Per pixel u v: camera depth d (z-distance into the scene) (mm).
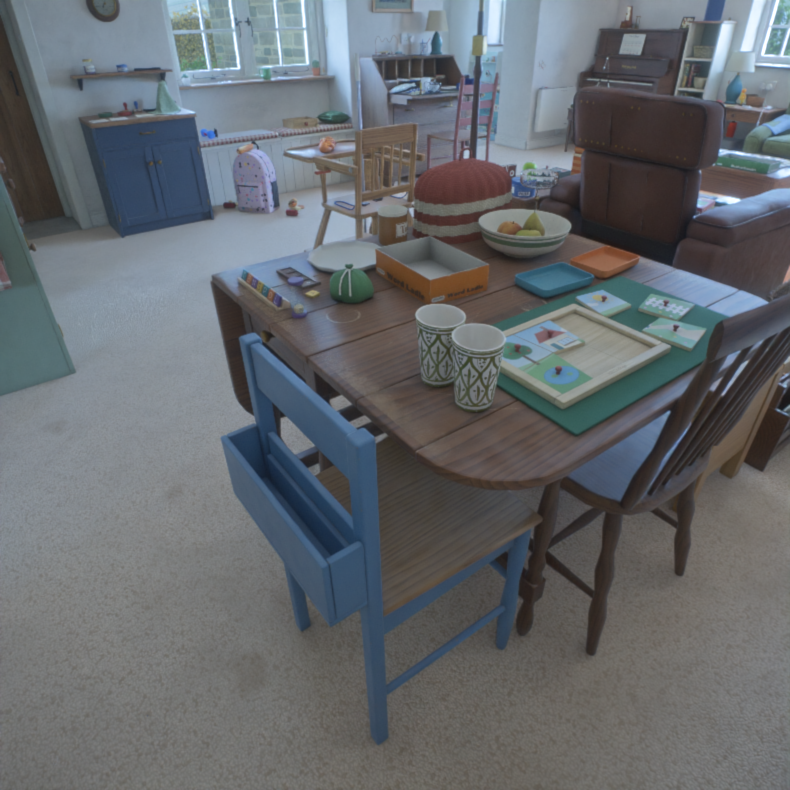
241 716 1185
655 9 5897
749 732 1139
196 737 1148
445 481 1149
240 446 1001
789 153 4547
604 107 2142
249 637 1341
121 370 2389
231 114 4697
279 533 866
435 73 5195
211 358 2465
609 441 804
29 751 1121
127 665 1281
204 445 1958
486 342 857
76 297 3043
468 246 1490
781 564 1498
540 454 779
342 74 4830
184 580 1481
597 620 1235
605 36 6135
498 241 1358
